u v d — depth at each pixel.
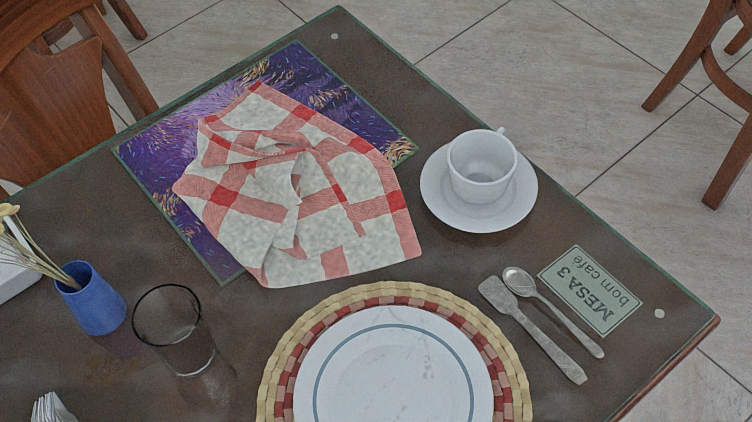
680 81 1.871
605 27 2.169
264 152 0.892
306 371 0.770
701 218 1.802
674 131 1.951
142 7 2.292
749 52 2.094
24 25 1.061
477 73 2.089
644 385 0.781
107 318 0.809
